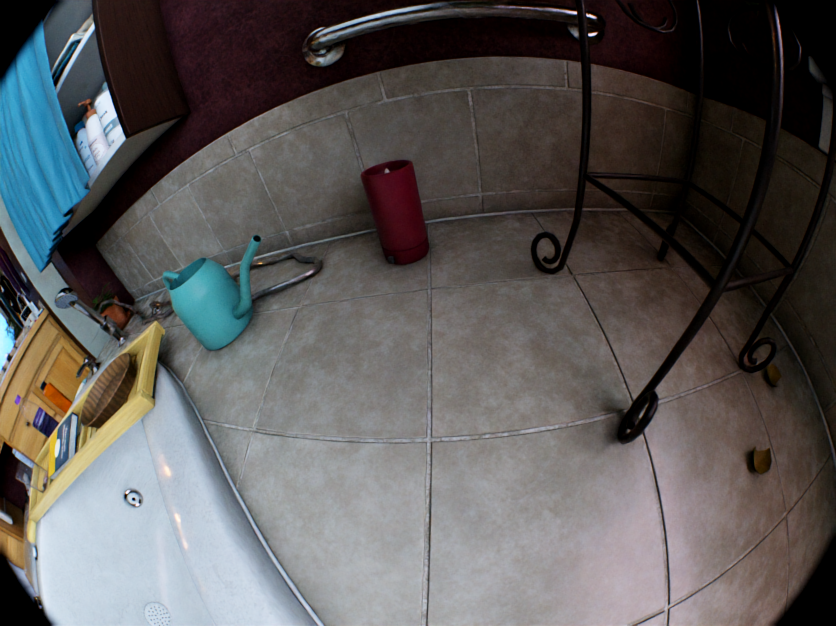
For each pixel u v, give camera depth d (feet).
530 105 1.088
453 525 0.564
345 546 0.554
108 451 1.146
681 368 0.666
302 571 0.497
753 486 0.256
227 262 1.934
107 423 0.658
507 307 1.056
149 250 1.781
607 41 0.694
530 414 0.739
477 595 0.412
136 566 0.809
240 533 0.506
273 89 1.048
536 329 0.952
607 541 0.415
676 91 0.727
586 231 1.333
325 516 0.623
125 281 2.063
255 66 0.916
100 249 1.676
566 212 1.514
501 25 0.785
